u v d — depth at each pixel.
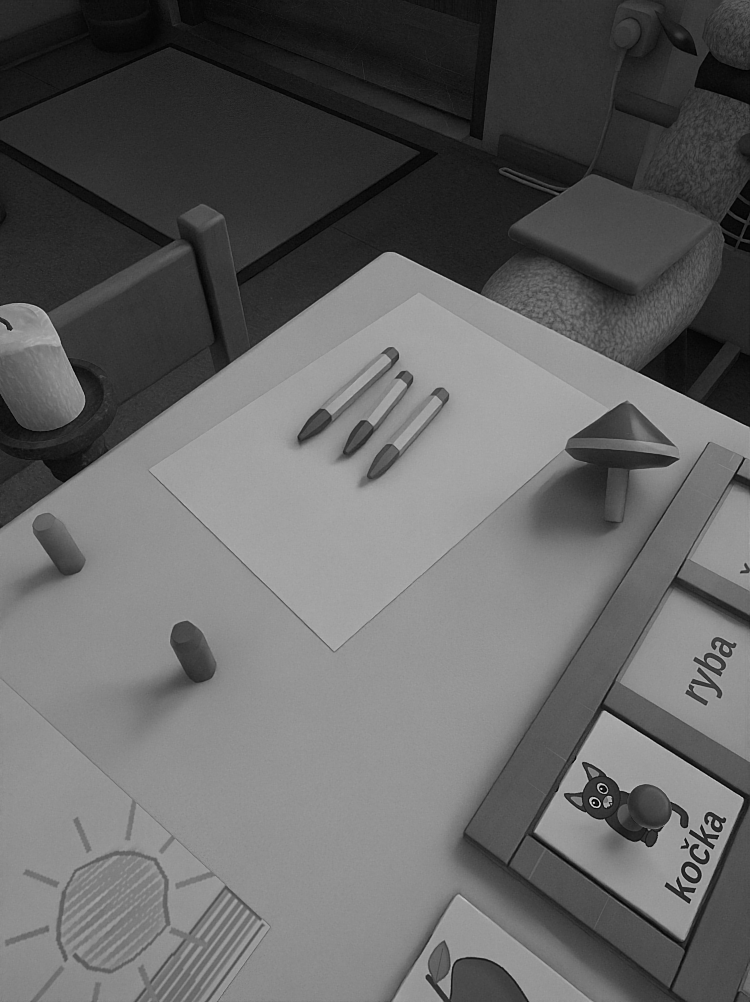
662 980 0.246
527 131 1.445
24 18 1.806
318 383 0.430
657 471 0.386
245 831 0.285
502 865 0.271
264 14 1.787
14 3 1.773
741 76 0.767
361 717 0.311
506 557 0.357
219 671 0.324
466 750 0.302
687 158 0.805
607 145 1.355
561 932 0.263
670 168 0.819
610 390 0.423
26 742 0.307
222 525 0.371
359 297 0.477
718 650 0.321
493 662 0.324
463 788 0.293
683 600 0.336
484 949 0.256
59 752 0.304
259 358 0.445
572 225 0.740
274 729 0.308
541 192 1.443
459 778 0.295
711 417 0.408
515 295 0.722
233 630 0.336
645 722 0.298
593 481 0.383
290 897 0.271
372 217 1.404
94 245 1.367
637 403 0.416
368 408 0.417
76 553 0.350
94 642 0.334
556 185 1.448
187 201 1.437
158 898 0.271
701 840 0.271
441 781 0.294
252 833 0.284
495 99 1.448
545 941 0.261
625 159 1.349
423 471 0.389
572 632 0.332
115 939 0.264
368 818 0.287
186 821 0.287
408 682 0.319
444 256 1.326
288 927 0.265
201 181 1.479
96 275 1.313
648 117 0.834
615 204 0.767
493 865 0.276
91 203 1.446
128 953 0.261
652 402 0.416
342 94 1.702
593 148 1.376
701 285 0.793
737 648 0.321
